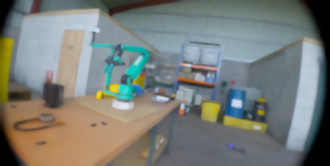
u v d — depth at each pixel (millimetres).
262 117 4124
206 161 2097
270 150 2750
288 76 3383
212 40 8024
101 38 3896
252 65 6633
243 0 7574
